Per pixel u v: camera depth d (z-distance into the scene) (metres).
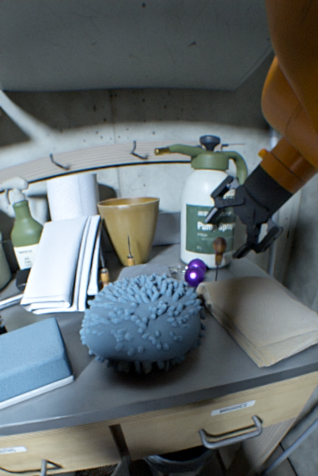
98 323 0.318
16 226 0.484
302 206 0.679
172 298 0.353
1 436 0.278
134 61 0.319
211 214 0.409
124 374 0.317
